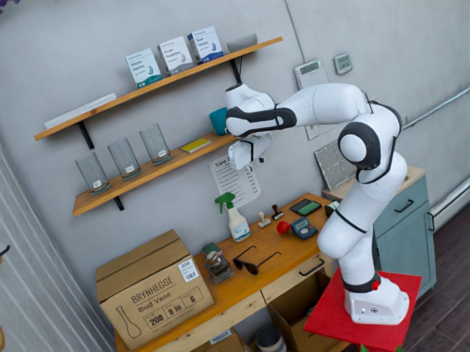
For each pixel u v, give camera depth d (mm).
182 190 1548
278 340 1624
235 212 1564
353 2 1730
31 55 1197
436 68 2087
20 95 1209
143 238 1515
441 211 2312
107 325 1501
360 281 1011
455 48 2141
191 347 1227
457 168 2371
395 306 990
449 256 2112
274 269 1305
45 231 1294
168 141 1481
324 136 1805
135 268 1169
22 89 1207
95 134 1354
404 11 1889
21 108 1219
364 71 1839
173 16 1386
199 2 1416
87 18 1253
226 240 1646
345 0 1707
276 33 1586
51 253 1241
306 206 1644
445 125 2221
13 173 1210
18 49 1173
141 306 1114
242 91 1066
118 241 1472
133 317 1110
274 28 1577
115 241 1466
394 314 990
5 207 1008
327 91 816
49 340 851
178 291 1162
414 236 1703
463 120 2306
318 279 1829
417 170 1660
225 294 1266
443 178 2314
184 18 1405
